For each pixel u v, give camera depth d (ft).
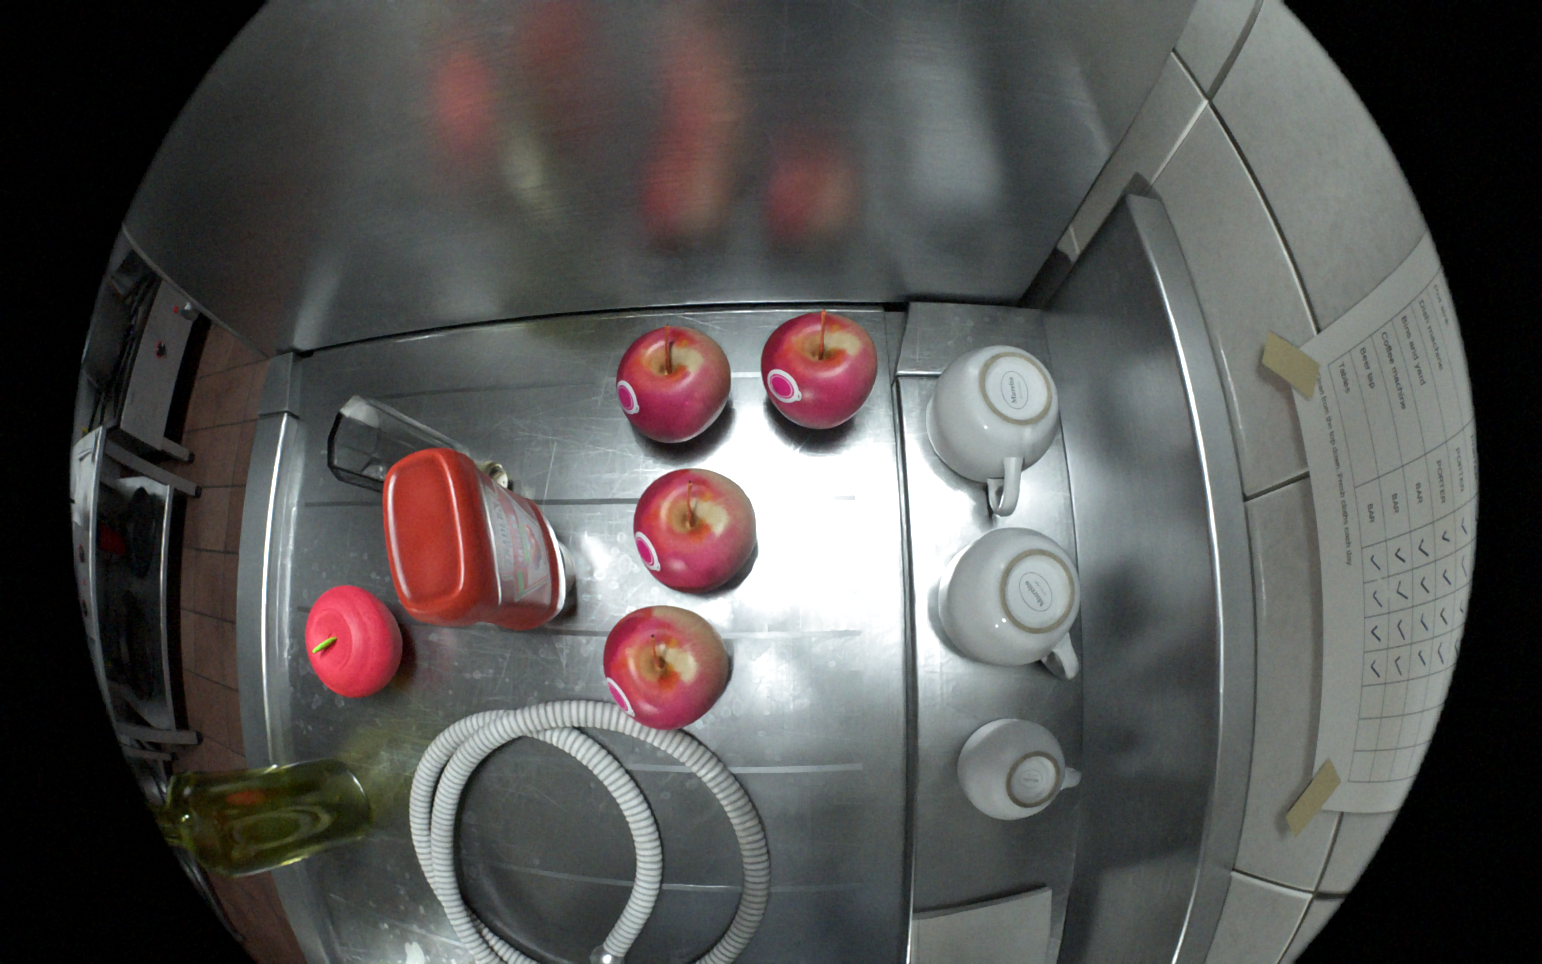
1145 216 0.934
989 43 0.683
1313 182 0.508
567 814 1.206
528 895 1.149
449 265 1.201
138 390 3.240
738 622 1.315
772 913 1.152
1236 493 0.806
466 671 1.282
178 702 3.751
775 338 1.265
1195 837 0.700
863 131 0.903
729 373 1.283
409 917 1.105
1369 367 0.481
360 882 1.120
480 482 0.914
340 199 0.895
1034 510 1.310
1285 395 0.692
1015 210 1.084
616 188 1.029
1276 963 0.359
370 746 1.226
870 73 0.772
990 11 0.621
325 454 1.410
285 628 1.291
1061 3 0.574
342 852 1.140
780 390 1.248
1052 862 1.114
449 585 0.797
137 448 3.560
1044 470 1.332
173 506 4.288
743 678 1.286
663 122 0.872
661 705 1.057
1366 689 0.457
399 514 0.822
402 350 1.480
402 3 0.505
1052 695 1.212
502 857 1.172
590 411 1.429
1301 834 0.509
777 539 1.357
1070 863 1.111
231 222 0.818
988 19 0.637
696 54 0.732
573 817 1.205
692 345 1.222
